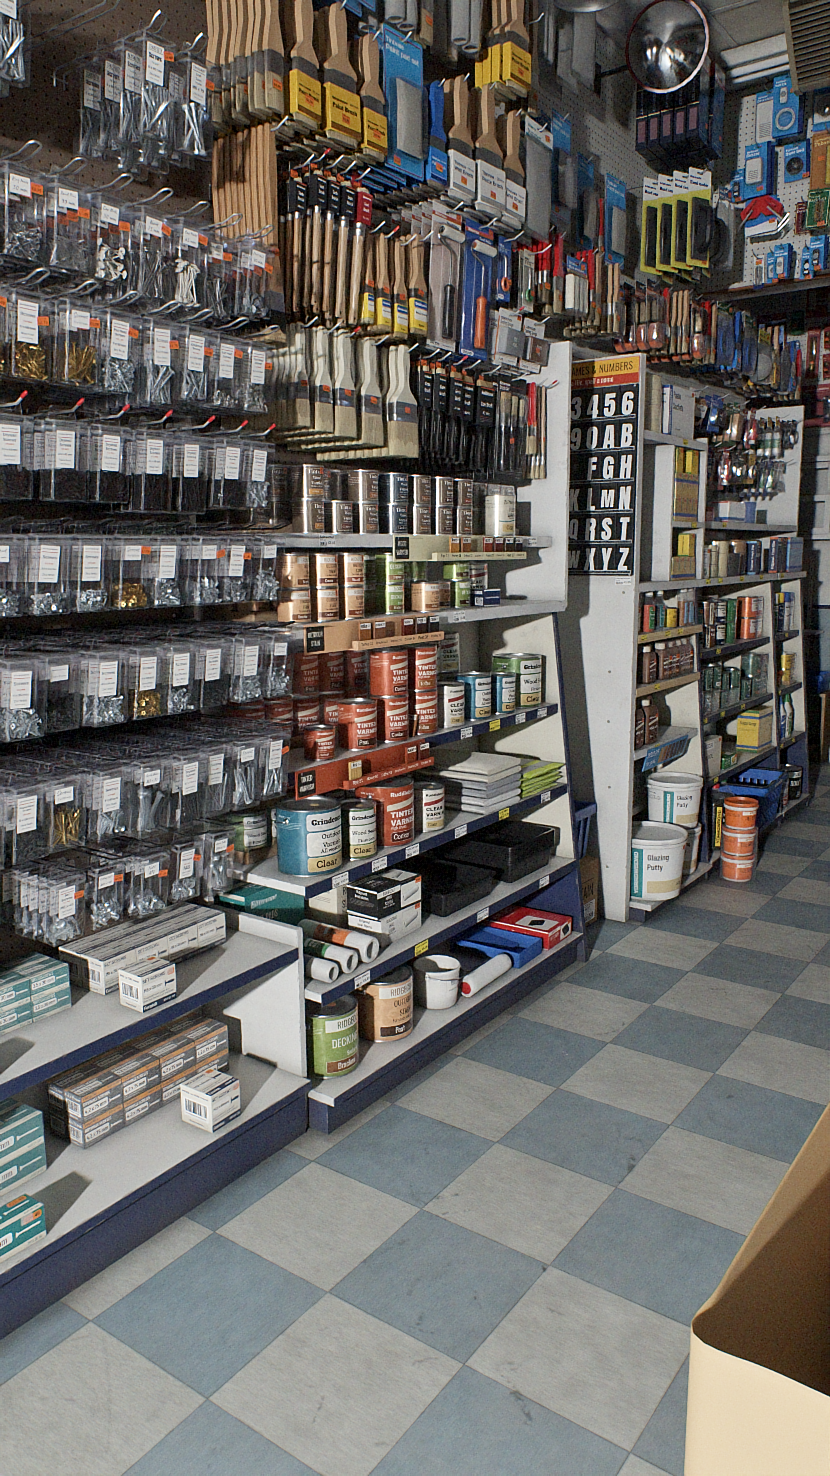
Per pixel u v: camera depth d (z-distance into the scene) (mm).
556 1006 3098
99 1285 1933
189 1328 1823
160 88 1883
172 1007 2061
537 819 3451
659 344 3813
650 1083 2646
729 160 4492
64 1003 2042
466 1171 2278
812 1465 296
